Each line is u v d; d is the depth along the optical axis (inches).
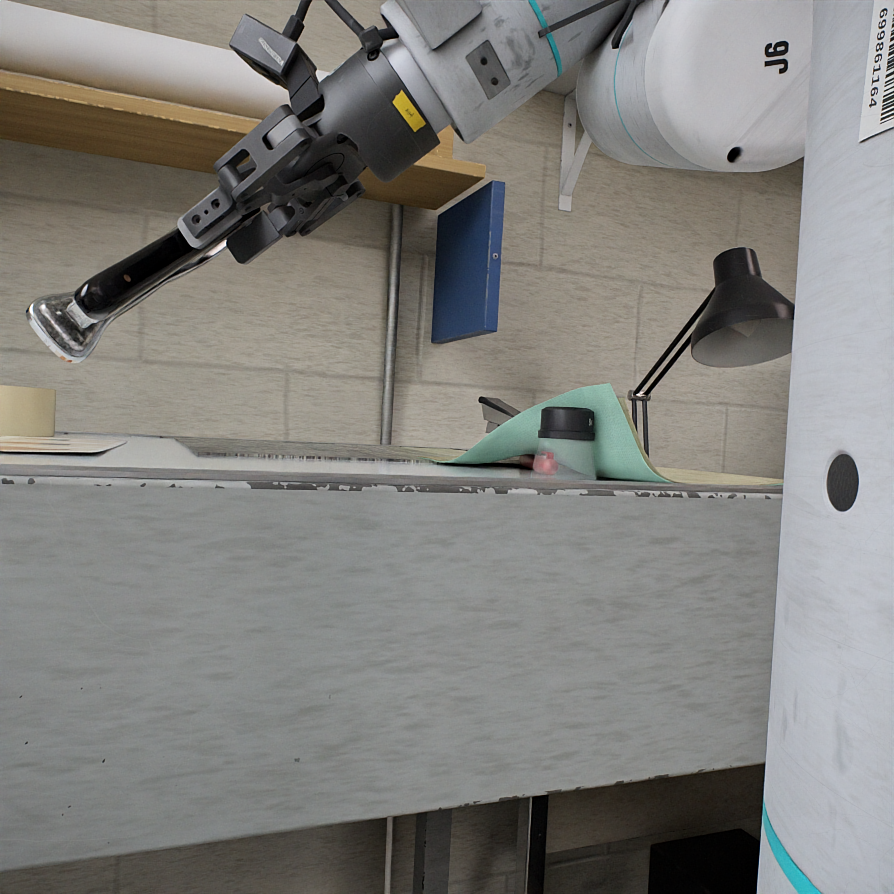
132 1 41.10
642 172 53.27
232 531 13.35
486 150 48.93
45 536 12.29
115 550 12.68
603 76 18.29
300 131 17.72
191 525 13.10
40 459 17.47
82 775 12.63
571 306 51.66
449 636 14.94
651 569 16.61
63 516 12.37
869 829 3.85
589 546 16.01
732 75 14.01
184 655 13.14
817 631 4.35
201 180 42.75
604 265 52.47
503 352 49.96
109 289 17.38
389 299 46.16
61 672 12.46
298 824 13.99
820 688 4.29
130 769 12.90
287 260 44.65
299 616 13.84
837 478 4.26
